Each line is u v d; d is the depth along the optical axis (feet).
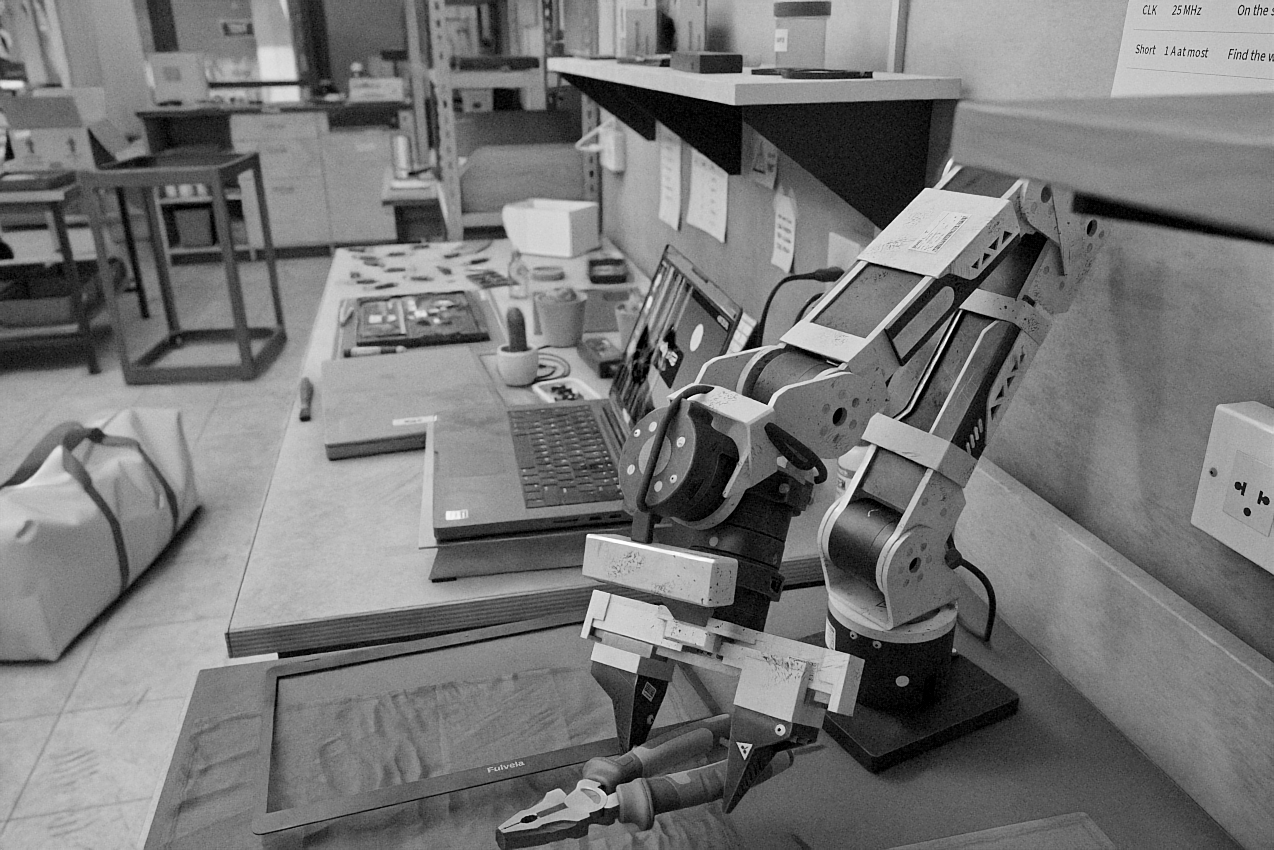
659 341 3.712
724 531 1.926
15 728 6.368
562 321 5.464
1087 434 2.539
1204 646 2.071
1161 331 2.249
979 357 2.195
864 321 1.996
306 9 24.472
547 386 4.810
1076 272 2.253
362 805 2.078
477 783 2.133
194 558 8.430
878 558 2.201
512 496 3.302
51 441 7.705
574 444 3.717
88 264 15.221
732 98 2.760
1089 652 2.450
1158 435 2.289
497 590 3.120
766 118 2.943
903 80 2.831
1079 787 2.182
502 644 2.728
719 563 1.683
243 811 2.144
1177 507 2.252
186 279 18.352
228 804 2.165
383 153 19.405
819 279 3.659
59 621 7.049
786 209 4.433
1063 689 2.507
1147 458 2.332
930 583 2.287
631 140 7.396
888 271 2.069
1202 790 2.116
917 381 2.293
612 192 8.289
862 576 2.262
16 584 6.808
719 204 5.395
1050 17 2.525
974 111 0.900
